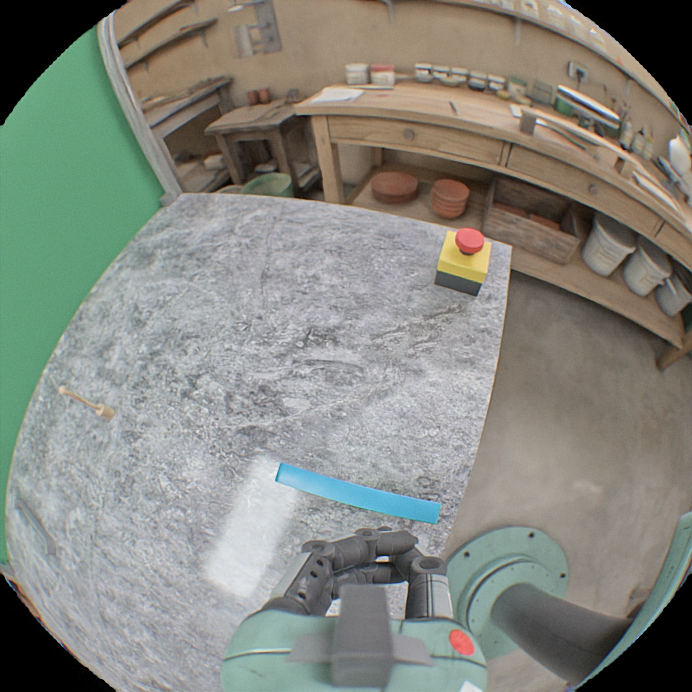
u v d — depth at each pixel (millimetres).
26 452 347
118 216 527
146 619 222
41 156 257
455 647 57
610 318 1141
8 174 189
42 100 147
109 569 256
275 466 324
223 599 249
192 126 1672
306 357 387
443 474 302
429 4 593
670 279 763
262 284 455
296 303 430
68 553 258
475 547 773
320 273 453
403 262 447
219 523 295
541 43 534
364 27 815
